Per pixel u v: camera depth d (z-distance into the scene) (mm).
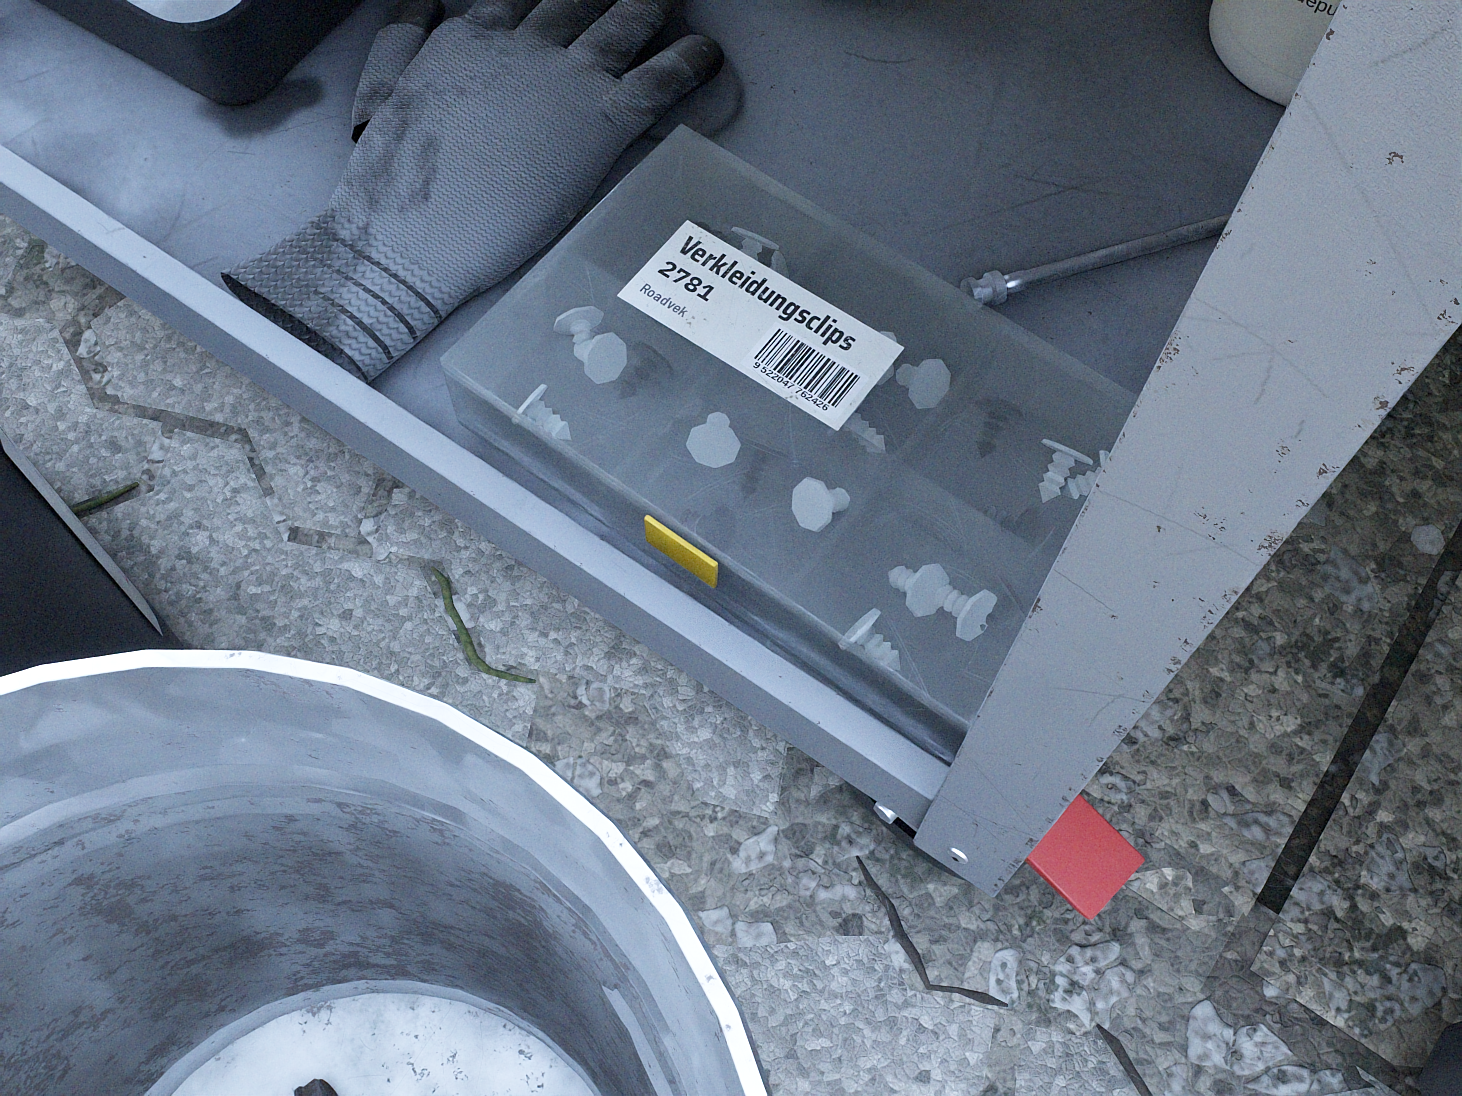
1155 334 531
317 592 626
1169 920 569
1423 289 171
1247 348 196
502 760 322
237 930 469
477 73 544
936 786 422
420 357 523
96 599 509
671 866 575
